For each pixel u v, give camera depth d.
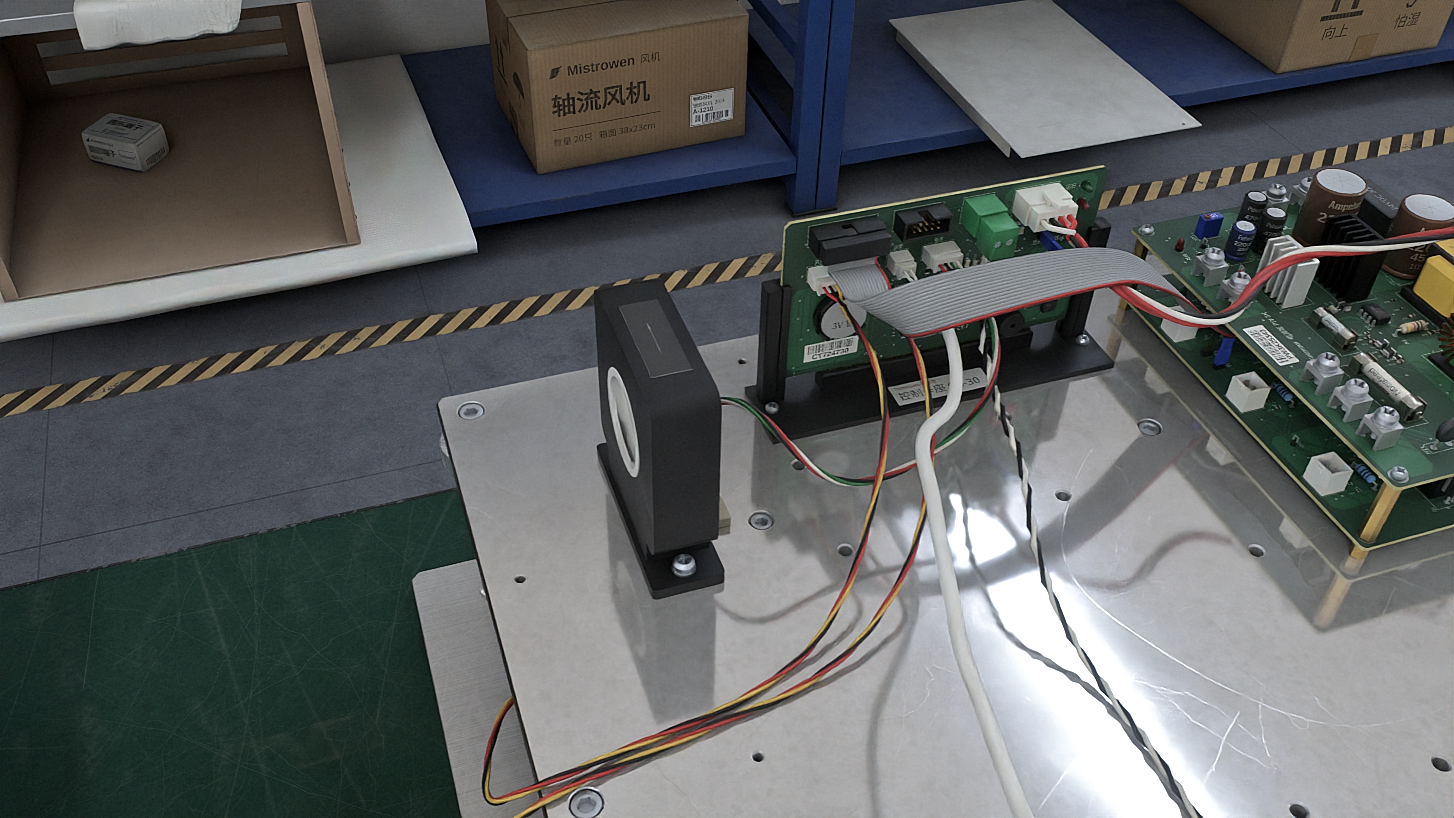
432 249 1.985
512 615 0.457
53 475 1.791
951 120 2.331
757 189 2.369
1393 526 0.484
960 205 0.507
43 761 0.552
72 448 1.831
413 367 1.976
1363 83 2.714
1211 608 0.465
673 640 0.450
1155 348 0.576
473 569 0.622
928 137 2.289
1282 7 2.429
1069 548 0.486
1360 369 0.495
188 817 0.533
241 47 2.323
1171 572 0.478
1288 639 0.456
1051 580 0.447
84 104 2.263
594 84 2.099
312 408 1.903
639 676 0.438
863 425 0.534
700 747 0.418
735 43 2.151
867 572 0.475
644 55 2.100
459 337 2.032
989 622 0.459
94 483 1.781
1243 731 0.427
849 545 0.485
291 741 0.561
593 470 0.512
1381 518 0.469
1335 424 0.478
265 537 0.648
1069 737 0.424
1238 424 0.539
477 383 1.951
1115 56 2.474
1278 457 0.511
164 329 2.033
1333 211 0.546
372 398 1.921
